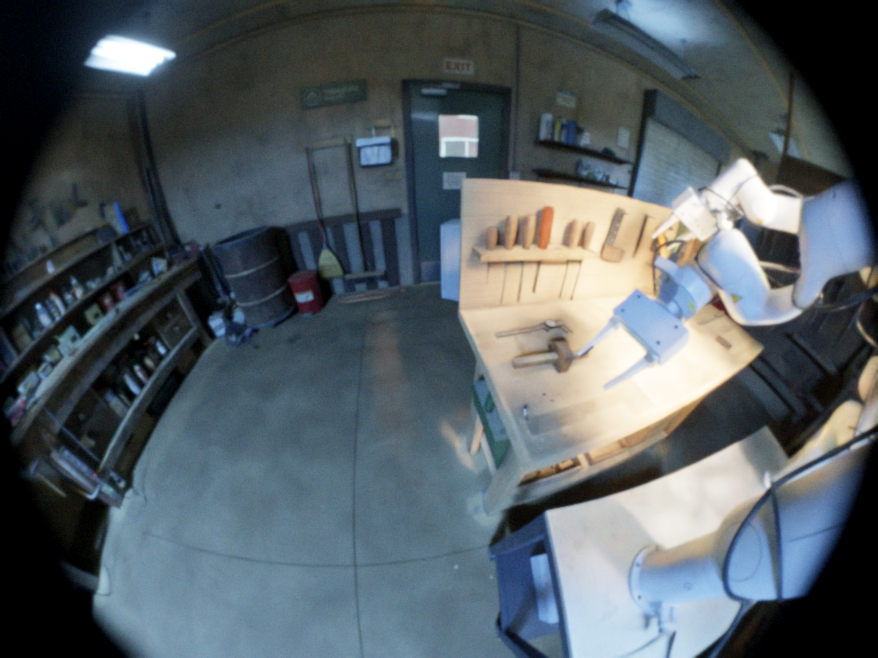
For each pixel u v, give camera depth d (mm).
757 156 1600
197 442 1120
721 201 296
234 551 693
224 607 470
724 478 300
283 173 1787
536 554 645
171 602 364
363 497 1014
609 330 370
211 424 1248
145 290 1178
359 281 2541
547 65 1497
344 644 487
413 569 763
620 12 684
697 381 443
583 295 769
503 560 642
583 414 414
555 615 418
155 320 1278
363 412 1422
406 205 2253
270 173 1749
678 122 1655
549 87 1650
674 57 740
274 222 2040
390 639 526
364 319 2243
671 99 1474
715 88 958
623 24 656
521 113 1819
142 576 375
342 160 1861
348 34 1137
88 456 492
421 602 654
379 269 2617
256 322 2005
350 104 1561
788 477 59
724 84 799
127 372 962
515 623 465
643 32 639
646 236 659
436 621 593
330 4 852
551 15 1012
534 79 1597
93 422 596
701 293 255
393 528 904
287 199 1945
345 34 1131
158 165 1240
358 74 1402
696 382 441
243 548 718
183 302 1594
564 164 2188
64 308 508
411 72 1474
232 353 1857
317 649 448
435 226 2446
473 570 757
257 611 510
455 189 2239
